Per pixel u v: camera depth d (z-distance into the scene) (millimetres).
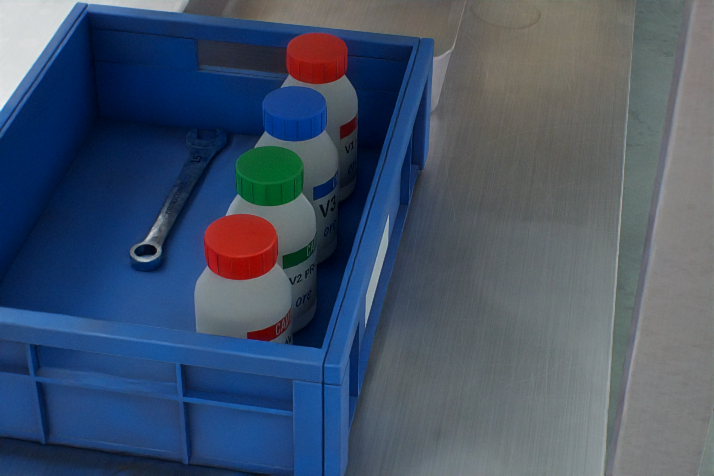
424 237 1168
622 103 1332
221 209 1167
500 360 1053
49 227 1144
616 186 1228
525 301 1106
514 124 1301
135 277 1097
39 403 939
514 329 1080
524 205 1204
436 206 1201
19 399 949
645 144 1696
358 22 1439
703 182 593
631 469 695
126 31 1213
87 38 1214
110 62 1233
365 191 1189
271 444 933
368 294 1041
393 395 1022
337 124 1184
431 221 1185
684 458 684
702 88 568
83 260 1112
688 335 641
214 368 902
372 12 1455
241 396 912
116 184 1192
